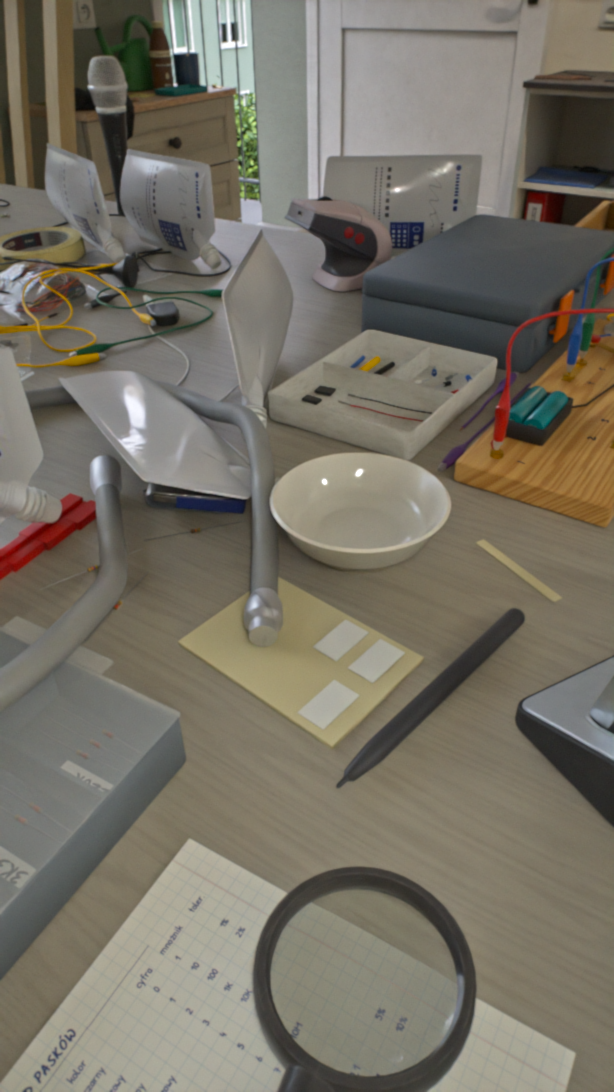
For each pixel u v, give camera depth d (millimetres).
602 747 290
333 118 3375
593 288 718
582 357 599
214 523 466
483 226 783
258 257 578
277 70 3494
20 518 442
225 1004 246
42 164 2203
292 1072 220
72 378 528
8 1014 246
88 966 258
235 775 319
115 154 1028
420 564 430
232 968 255
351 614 398
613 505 448
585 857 286
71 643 326
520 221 796
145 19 2366
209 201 828
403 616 396
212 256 860
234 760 325
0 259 875
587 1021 241
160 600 409
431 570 426
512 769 318
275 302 581
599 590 409
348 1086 215
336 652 371
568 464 484
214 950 260
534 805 304
